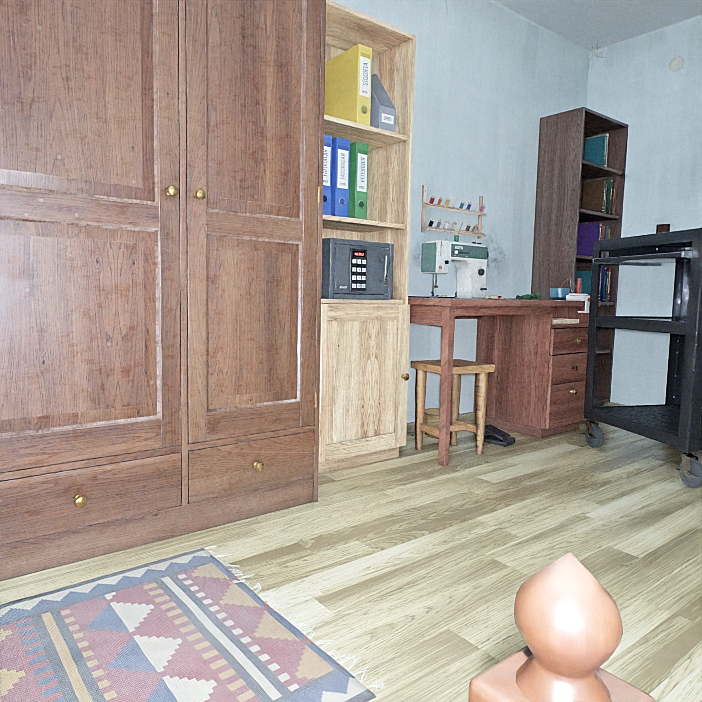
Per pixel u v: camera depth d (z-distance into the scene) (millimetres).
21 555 1503
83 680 1106
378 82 2603
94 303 1556
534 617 236
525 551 1720
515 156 3514
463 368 2615
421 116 3004
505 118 3423
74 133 1489
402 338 2576
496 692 247
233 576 1523
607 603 235
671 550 1749
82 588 1447
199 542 1733
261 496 1945
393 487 2261
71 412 1545
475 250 2822
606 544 1781
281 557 1647
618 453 2826
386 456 2635
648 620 1366
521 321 3135
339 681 1120
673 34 3493
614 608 236
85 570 1547
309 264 1974
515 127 3488
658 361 3645
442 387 2535
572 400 3158
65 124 1474
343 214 2355
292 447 1998
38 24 1418
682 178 3487
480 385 2718
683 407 2348
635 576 1581
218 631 1276
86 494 1585
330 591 1466
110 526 1635
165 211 1651
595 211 3698
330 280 2324
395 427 2600
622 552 1728
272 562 1616
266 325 1894
